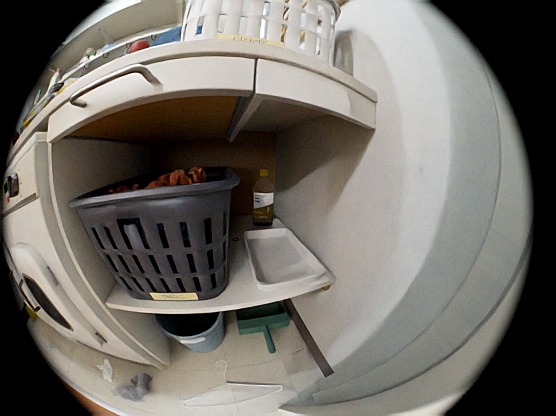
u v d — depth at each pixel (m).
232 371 0.370
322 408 0.066
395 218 0.203
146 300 0.235
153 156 0.532
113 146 0.255
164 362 0.301
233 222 0.682
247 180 0.717
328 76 0.151
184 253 0.212
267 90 0.144
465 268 0.057
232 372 0.366
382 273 0.226
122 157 0.313
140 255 0.189
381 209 0.232
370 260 0.258
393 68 0.120
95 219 0.135
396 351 0.116
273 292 0.317
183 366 0.340
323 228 0.417
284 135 0.606
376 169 0.233
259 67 0.129
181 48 0.085
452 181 0.096
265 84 0.140
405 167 0.173
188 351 0.416
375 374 0.108
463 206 0.067
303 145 0.475
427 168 0.134
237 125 0.315
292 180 0.581
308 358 0.432
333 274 0.375
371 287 0.248
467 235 0.061
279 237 0.562
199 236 0.210
